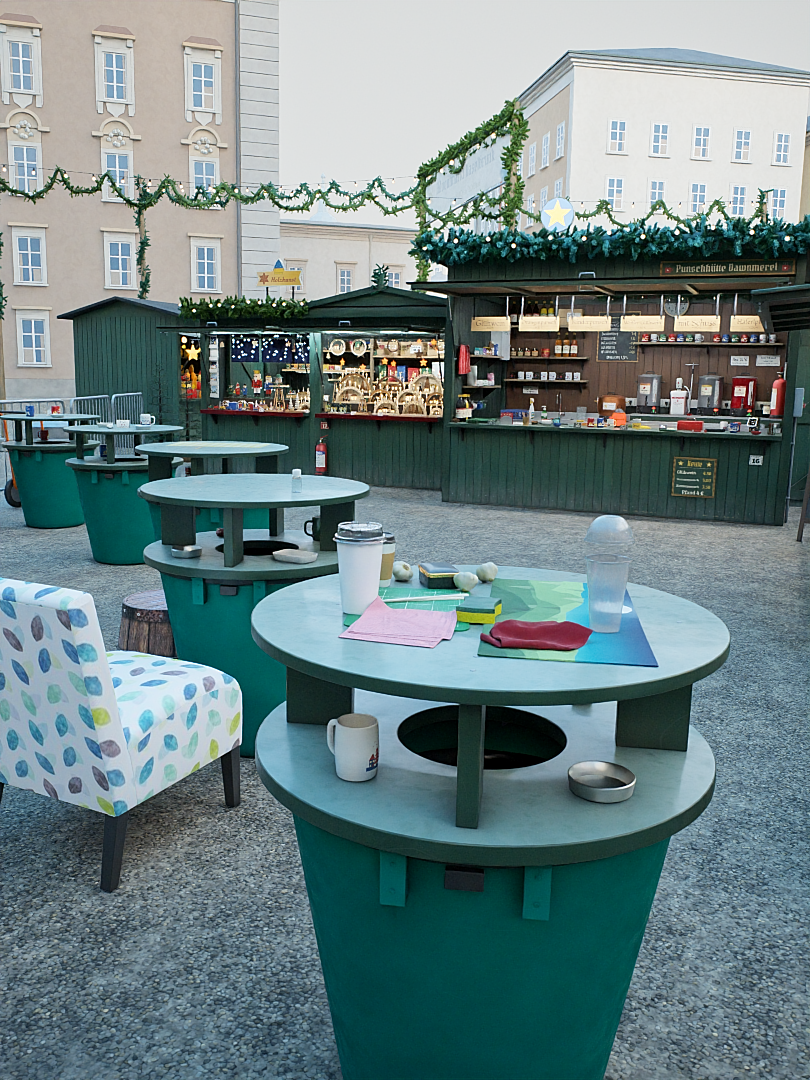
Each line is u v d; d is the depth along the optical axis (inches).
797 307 211.57
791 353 349.47
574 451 387.45
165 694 108.32
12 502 372.82
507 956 57.85
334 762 63.92
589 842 53.63
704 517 371.64
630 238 350.16
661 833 56.15
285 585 128.41
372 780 61.20
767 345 430.10
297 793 59.11
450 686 51.53
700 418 434.23
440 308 431.10
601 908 58.70
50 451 317.98
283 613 66.43
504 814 56.75
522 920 56.94
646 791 60.19
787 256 344.93
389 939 59.58
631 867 59.06
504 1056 60.77
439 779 61.52
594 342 460.27
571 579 79.10
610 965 61.71
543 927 57.41
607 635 61.71
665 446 372.95
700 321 369.96
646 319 377.79
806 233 328.30
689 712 66.16
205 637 131.22
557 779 61.80
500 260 377.36
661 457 374.24
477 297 429.80
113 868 100.79
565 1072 63.09
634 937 63.25
